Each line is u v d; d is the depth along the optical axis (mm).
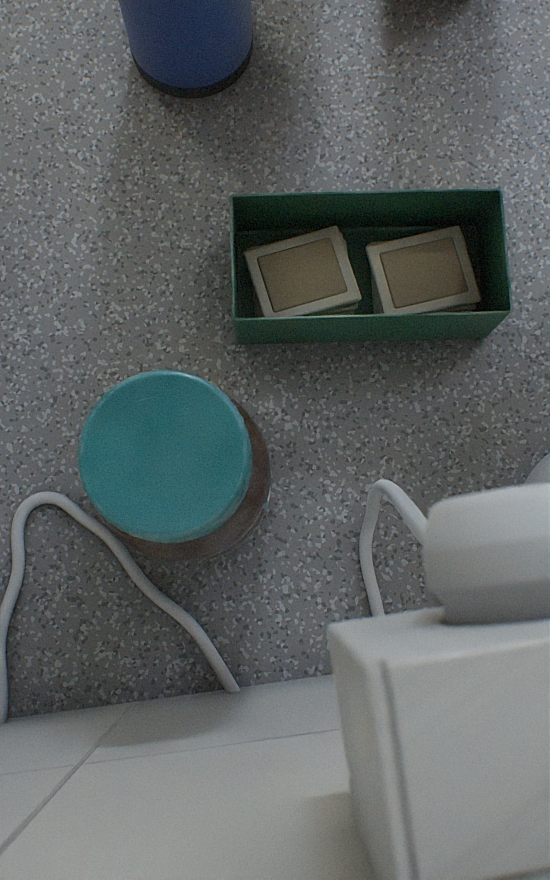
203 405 301
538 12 510
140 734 350
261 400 470
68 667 447
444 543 161
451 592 160
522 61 504
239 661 448
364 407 470
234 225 473
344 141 495
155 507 295
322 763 261
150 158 493
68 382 471
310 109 498
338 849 183
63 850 208
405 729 126
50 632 450
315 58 503
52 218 487
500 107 499
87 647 449
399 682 127
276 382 472
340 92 500
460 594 159
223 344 475
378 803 134
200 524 294
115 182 490
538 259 484
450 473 464
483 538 154
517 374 473
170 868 185
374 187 490
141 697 445
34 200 488
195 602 453
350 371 473
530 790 124
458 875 122
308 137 495
